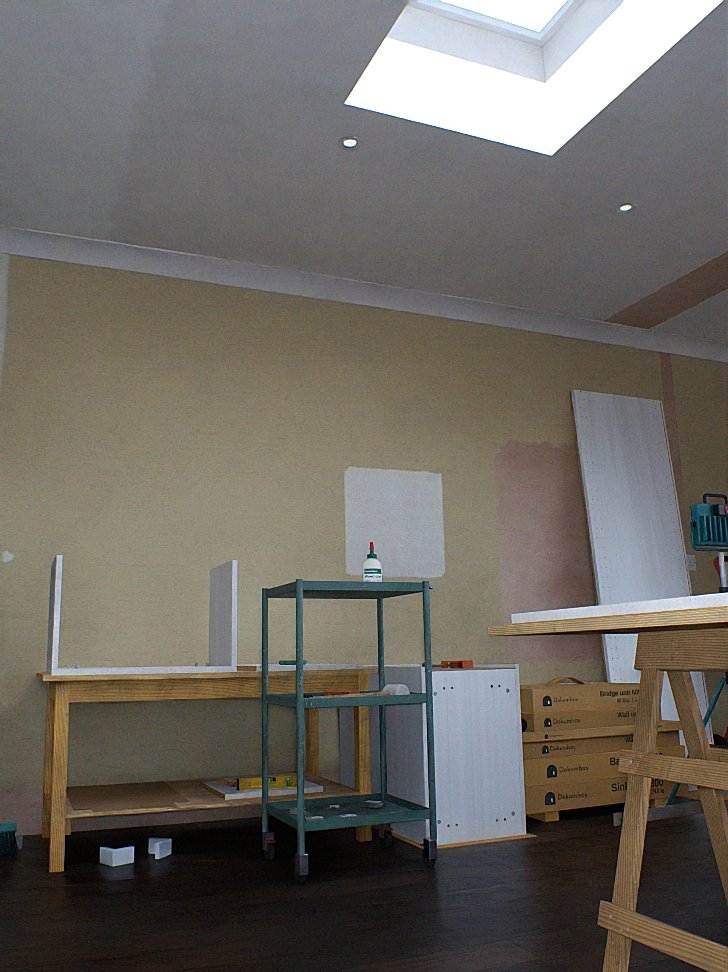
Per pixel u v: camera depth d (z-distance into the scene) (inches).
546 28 119.05
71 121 108.28
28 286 137.11
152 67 98.62
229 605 115.78
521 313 173.03
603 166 121.29
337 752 142.51
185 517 140.10
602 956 69.27
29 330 135.86
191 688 111.03
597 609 54.66
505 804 116.88
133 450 138.83
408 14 113.37
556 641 163.61
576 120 113.28
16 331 135.02
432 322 166.44
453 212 133.84
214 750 134.71
